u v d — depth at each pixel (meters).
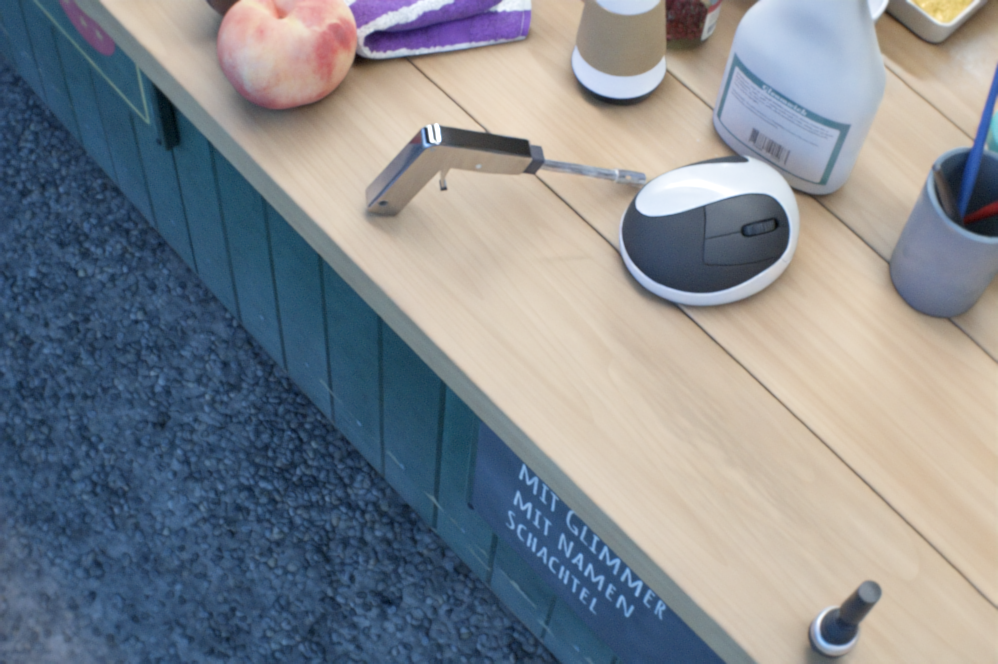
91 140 2.006
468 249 0.965
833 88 0.909
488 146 0.928
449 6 1.023
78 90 1.907
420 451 1.654
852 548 0.875
